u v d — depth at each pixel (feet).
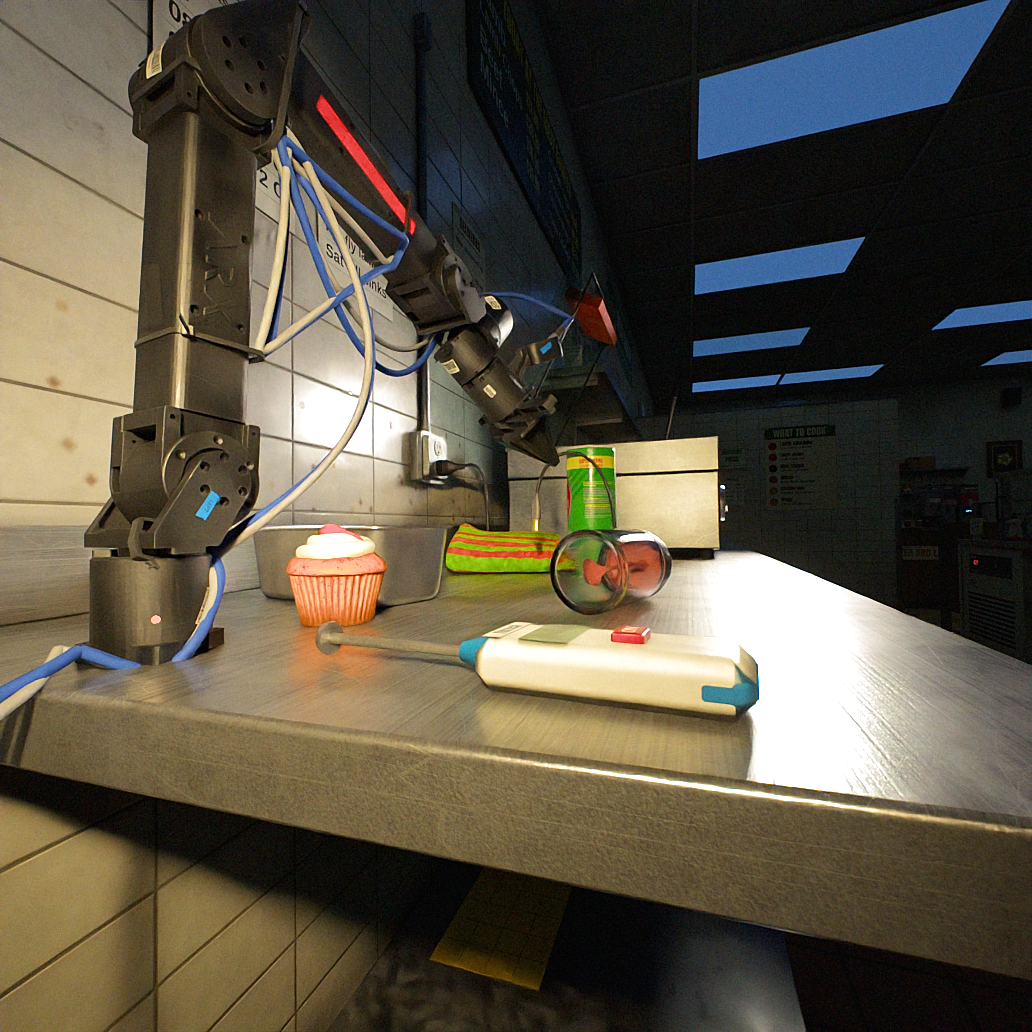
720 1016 2.498
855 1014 3.362
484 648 0.749
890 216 11.639
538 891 3.356
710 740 0.571
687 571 2.635
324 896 2.571
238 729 0.660
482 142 4.830
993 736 0.570
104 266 1.656
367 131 3.061
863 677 0.794
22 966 1.417
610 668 0.660
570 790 0.521
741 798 0.472
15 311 1.433
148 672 0.882
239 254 1.113
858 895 0.440
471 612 1.457
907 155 9.711
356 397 2.905
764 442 16.621
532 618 1.348
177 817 1.850
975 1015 3.343
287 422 2.400
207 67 1.020
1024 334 19.177
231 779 0.662
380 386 3.135
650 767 0.509
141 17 1.787
